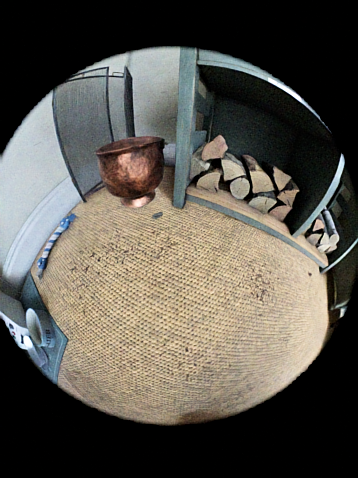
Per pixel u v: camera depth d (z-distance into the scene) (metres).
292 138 0.205
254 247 0.384
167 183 0.603
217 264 0.347
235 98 0.216
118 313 0.253
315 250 0.262
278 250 0.376
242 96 0.163
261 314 0.240
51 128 0.135
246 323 0.233
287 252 0.368
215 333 0.227
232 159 0.310
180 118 0.206
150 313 0.262
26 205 0.209
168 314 0.263
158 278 0.320
